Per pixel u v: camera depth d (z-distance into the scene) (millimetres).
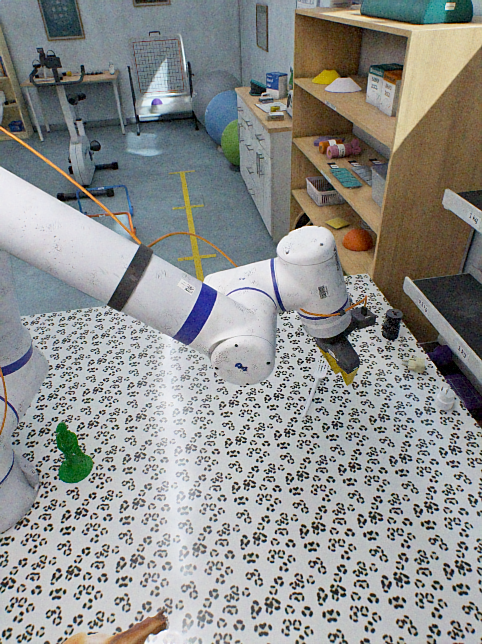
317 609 823
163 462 1089
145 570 891
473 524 936
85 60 6328
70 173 5187
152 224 4023
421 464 1054
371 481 1024
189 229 3906
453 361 1840
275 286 770
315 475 1043
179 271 660
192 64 6576
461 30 1384
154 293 626
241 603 836
